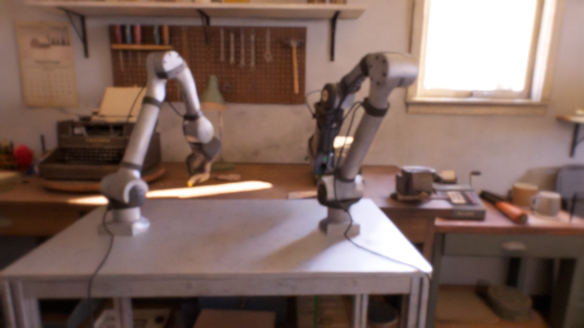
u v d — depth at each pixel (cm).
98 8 158.1
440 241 150.6
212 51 175.3
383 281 71.5
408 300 73.2
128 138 141.9
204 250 78.5
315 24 174.4
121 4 152.7
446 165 188.0
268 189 138.9
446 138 185.1
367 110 72.9
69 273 68.1
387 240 85.2
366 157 187.6
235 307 155.3
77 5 153.1
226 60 176.1
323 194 87.6
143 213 101.1
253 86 180.8
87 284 68.8
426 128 184.1
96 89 182.1
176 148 187.8
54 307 162.8
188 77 98.7
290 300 177.0
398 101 181.5
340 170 86.0
